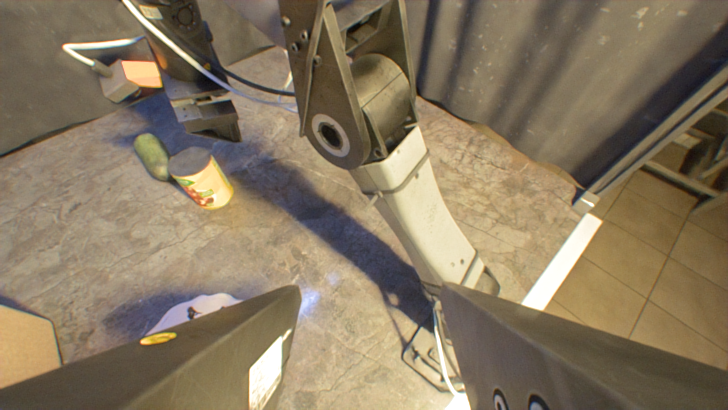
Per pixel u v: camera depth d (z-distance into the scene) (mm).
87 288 469
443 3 587
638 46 423
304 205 566
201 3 719
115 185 593
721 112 1215
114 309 450
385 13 185
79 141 668
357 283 476
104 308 451
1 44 552
